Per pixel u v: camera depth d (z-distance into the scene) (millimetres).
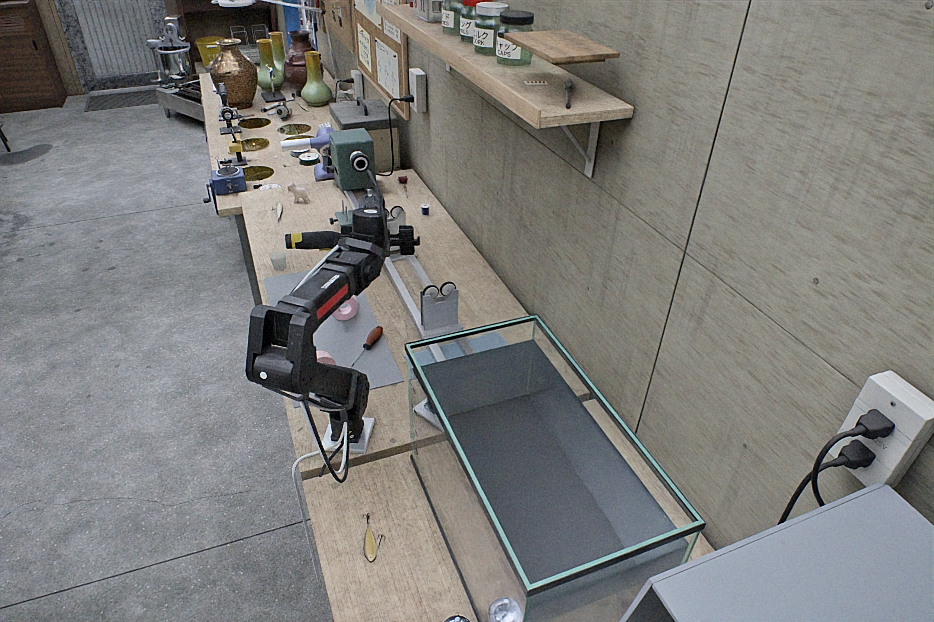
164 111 4934
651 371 1091
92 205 3699
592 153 1111
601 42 1026
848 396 715
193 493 2030
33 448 2164
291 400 1271
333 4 2744
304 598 1748
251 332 861
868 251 654
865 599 545
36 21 4866
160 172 4104
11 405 2331
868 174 635
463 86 1639
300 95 3088
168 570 1805
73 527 1910
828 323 721
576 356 1350
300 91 3081
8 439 2193
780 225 758
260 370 864
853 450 658
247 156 2461
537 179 1350
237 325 2770
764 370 834
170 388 2431
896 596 548
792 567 571
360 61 2640
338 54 3128
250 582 1783
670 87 892
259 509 1987
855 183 651
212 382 2465
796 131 707
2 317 2780
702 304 926
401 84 2130
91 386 2428
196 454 2164
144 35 5437
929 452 632
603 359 1241
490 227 1667
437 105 1866
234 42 2830
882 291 648
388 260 1686
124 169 4137
